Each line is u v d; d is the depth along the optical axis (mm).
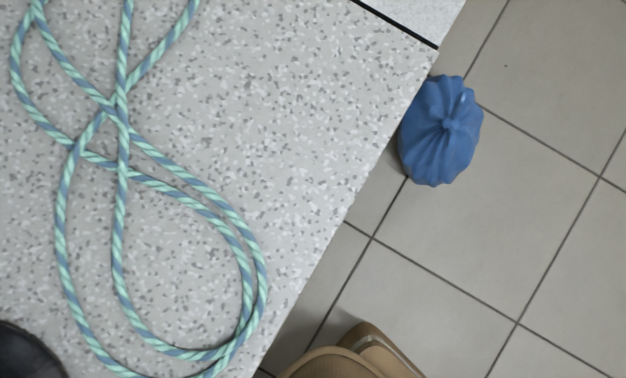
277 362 1278
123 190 400
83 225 408
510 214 1285
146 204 408
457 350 1277
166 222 407
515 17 1297
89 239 407
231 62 410
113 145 409
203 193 404
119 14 412
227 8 412
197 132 409
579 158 1288
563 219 1284
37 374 393
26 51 411
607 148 1288
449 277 1282
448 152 1137
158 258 407
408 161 1178
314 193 408
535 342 1277
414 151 1161
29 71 411
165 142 409
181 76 410
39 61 411
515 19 1297
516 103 1292
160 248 407
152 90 410
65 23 412
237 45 411
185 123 409
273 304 406
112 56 411
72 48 411
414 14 411
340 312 1280
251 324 396
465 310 1279
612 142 1289
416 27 411
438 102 1145
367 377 1023
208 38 411
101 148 409
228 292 406
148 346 405
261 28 411
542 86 1293
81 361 405
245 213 407
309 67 410
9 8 412
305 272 406
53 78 411
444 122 1097
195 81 410
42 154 409
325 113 409
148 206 408
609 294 1279
